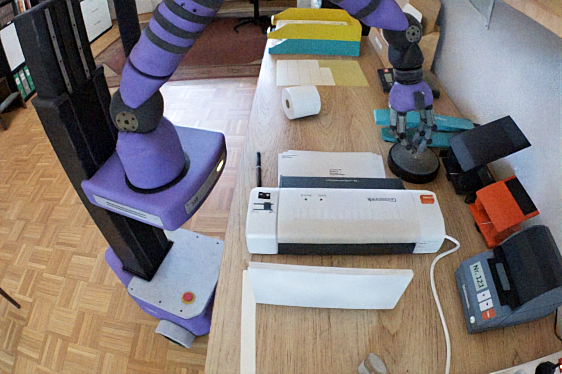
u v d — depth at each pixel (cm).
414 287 51.8
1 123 226.6
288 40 115.1
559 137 48.5
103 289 128.3
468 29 82.1
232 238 59.7
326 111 89.3
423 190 61.5
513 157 66.6
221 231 152.9
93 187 69.2
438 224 53.4
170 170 67.1
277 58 115.9
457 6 86.0
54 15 47.0
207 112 225.8
